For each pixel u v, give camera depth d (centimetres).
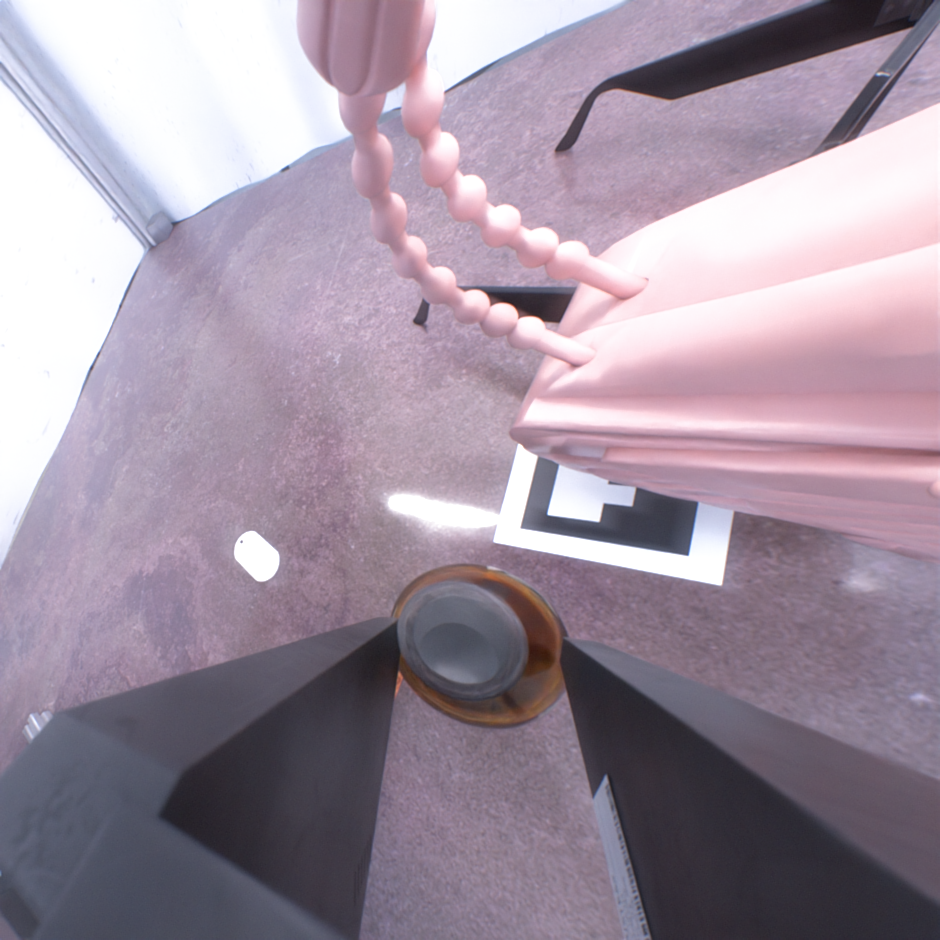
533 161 24.3
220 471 32.6
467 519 19.9
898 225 5.7
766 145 17.5
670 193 19.2
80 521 44.4
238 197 46.8
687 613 14.4
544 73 25.9
